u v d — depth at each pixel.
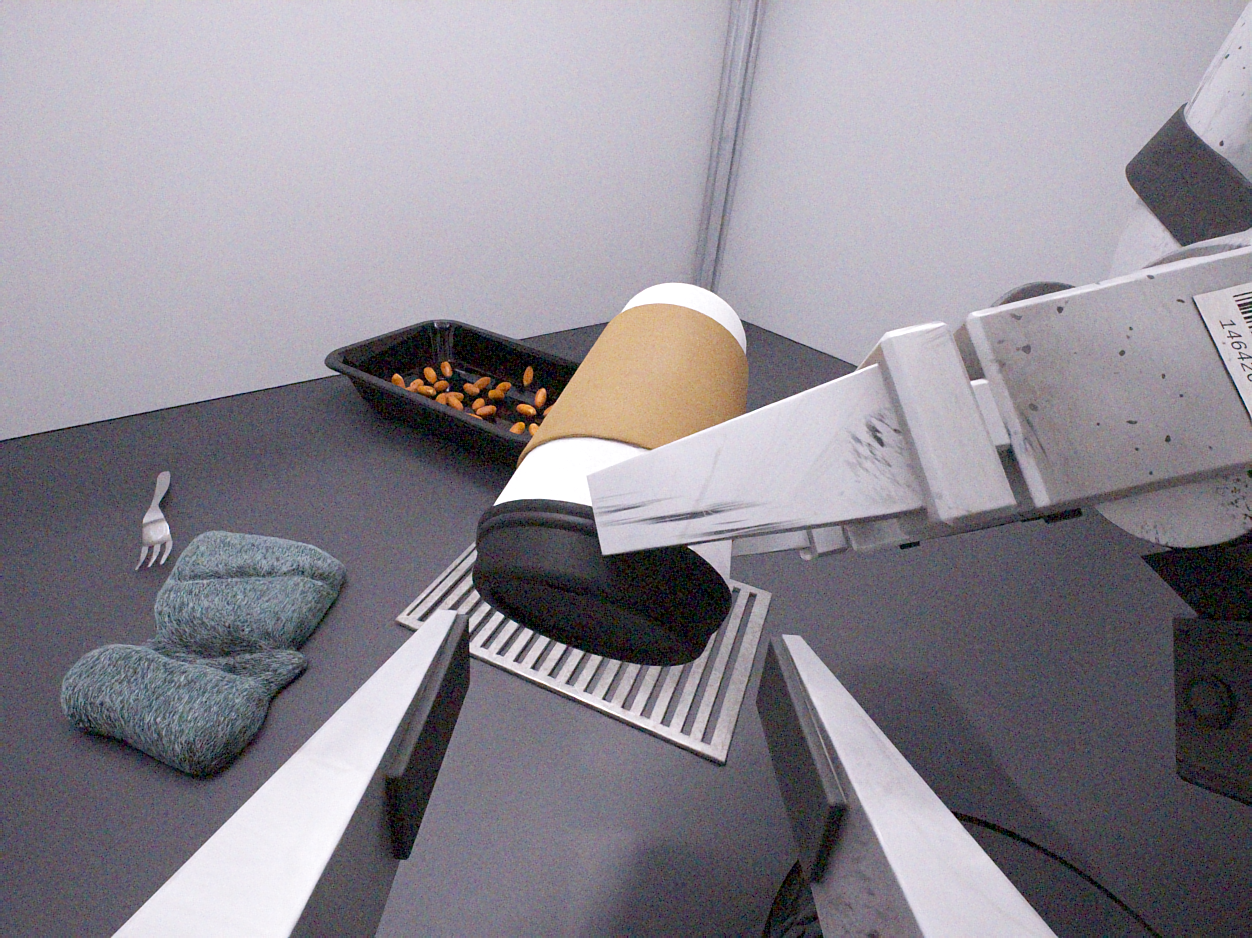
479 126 0.575
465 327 0.609
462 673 0.096
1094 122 0.498
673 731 0.289
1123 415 0.094
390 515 0.418
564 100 0.618
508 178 0.619
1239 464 0.091
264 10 0.437
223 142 0.458
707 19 0.682
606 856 0.243
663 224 0.788
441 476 0.464
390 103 0.518
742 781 0.274
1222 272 0.097
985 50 0.541
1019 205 0.557
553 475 0.127
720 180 0.781
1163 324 0.097
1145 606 0.401
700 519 0.105
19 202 0.404
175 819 0.242
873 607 0.379
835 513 0.099
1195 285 0.097
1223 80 0.160
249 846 0.055
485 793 0.260
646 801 0.263
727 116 0.743
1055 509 0.093
